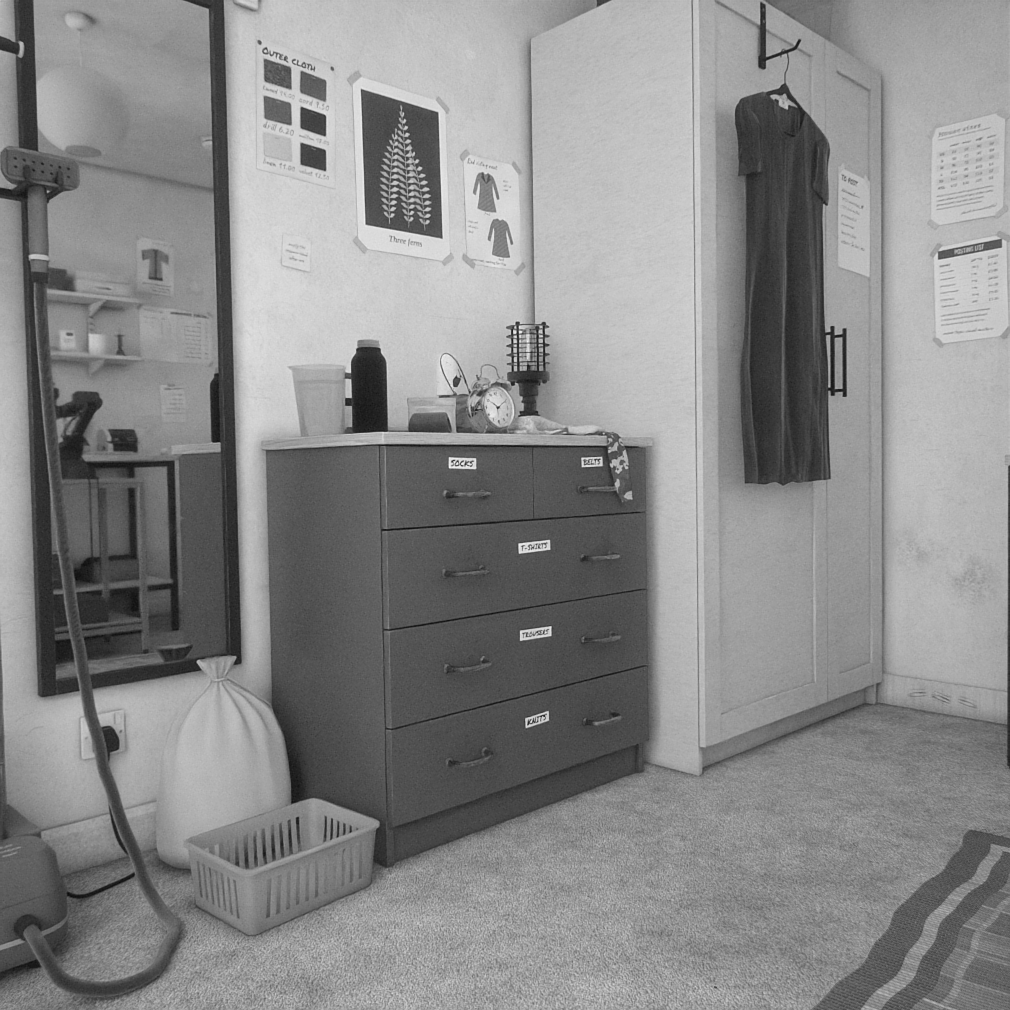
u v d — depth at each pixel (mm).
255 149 2133
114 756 1933
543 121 2687
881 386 3054
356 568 1900
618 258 2508
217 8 2038
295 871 1647
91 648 1883
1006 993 1382
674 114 2362
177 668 1997
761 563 2553
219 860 1621
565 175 2634
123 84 1911
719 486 2408
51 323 1822
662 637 2449
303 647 2057
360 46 2326
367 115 2341
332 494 1953
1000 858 1852
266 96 2147
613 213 2515
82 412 1865
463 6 2555
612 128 2507
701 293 2328
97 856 1898
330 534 1964
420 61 2456
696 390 2347
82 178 1858
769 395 2420
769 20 2526
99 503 1890
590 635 2243
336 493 1942
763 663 2567
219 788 1861
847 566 2896
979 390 2838
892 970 1450
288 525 2083
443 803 1934
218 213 2047
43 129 1807
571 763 2203
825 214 2756
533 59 2706
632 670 2355
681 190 2356
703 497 2346
